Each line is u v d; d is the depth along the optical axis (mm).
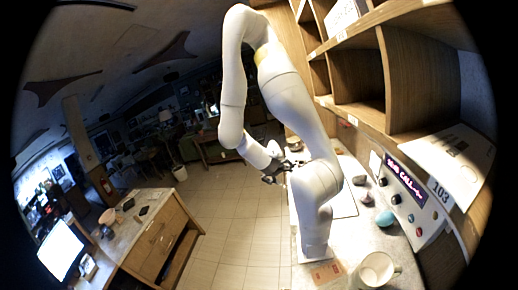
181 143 3272
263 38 302
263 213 1669
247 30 271
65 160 3734
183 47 2588
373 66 263
